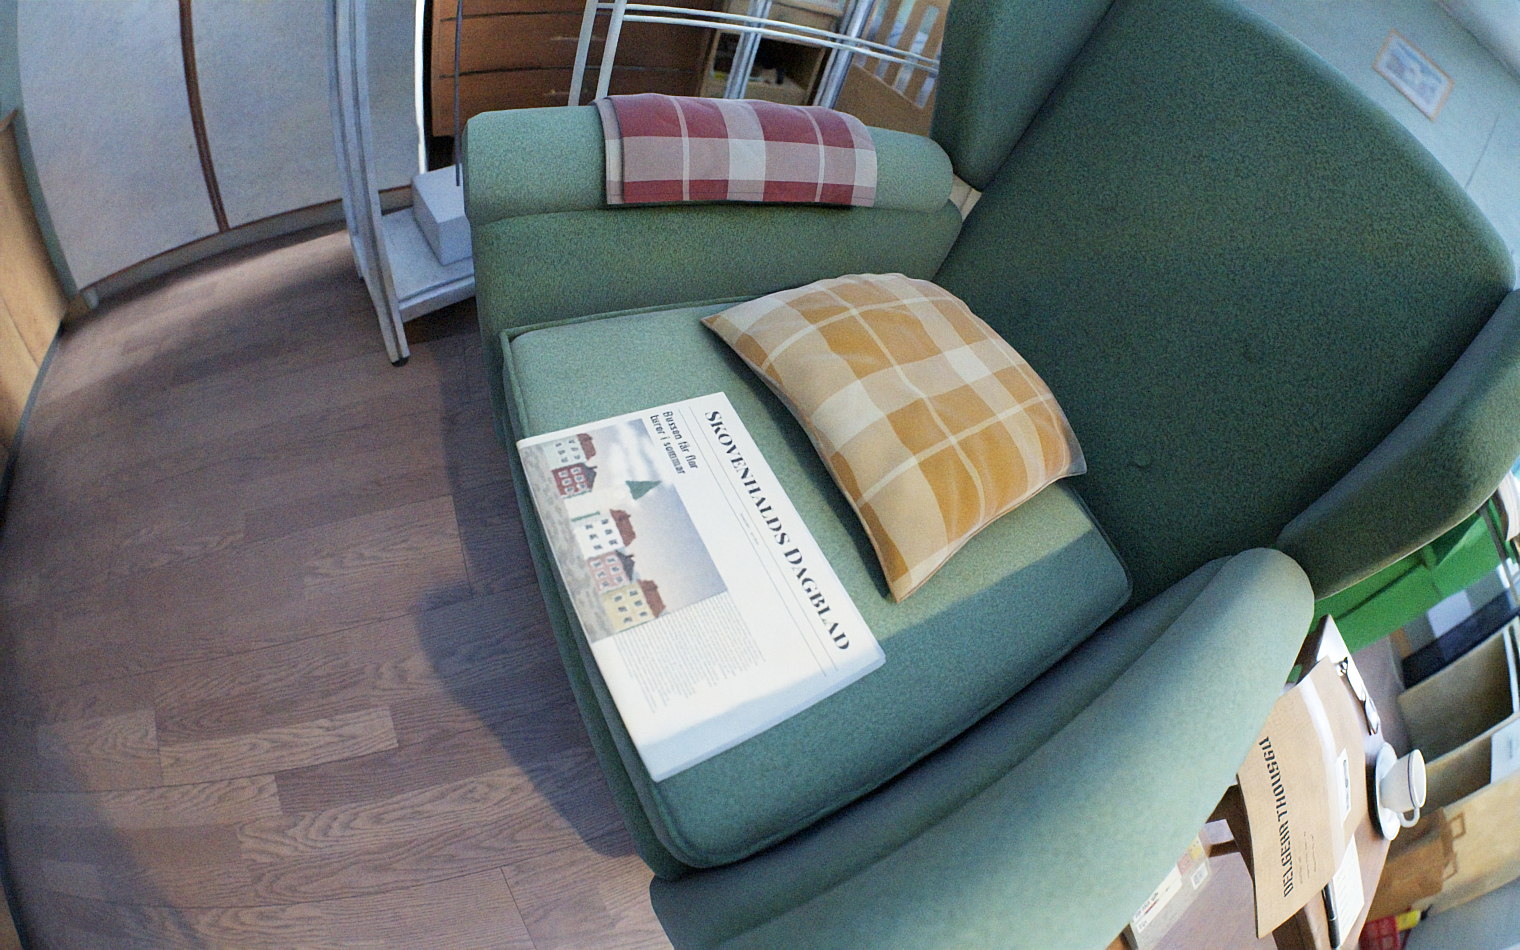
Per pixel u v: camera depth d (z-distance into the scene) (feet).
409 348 3.225
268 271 3.211
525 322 1.749
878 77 4.831
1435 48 2.088
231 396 2.562
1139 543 1.869
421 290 2.914
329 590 2.239
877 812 1.042
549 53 3.851
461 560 2.588
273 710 1.795
